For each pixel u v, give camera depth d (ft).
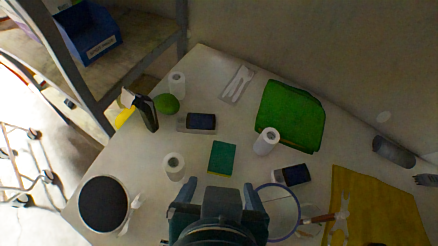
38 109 4.578
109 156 1.399
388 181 1.525
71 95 1.387
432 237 1.245
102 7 1.505
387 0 0.960
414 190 1.490
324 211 1.343
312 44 1.608
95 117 1.406
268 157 1.555
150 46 1.786
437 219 1.340
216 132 1.570
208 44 2.214
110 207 0.774
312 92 2.042
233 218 0.441
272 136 1.435
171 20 2.080
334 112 1.916
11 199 2.526
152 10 2.120
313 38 1.555
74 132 4.404
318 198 1.401
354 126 1.853
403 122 1.573
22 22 1.494
